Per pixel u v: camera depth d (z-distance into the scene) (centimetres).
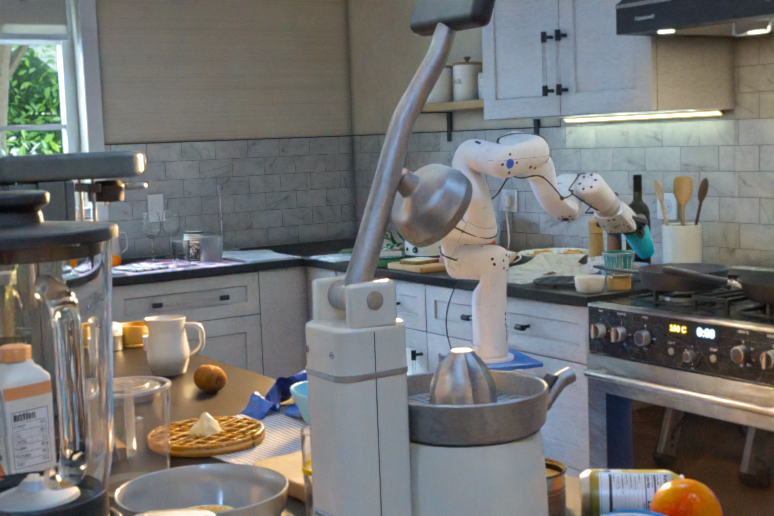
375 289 102.7
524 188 433.5
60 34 464.7
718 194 356.1
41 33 461.8
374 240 105.2
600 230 375.5
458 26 107.4
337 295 105.5
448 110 447.4
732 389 276.4
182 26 486.3
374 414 103.5
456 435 105.6
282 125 514.8
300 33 516.7
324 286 106.8
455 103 432.9
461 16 106.0
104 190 202.0
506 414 106.0
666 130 371.7
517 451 107.8
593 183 319.3
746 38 342.1
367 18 515.4
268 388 214.5
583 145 404.6
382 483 104.5
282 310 451.5
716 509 122.1
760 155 341.5
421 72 107.7
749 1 280.2
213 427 175.3
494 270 310.0
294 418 190.0
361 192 530.9
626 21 315.0
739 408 267.4
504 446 107.1
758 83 339.9
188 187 491.6
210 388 211.2
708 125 357.0
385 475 104.6
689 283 298.4
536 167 303.7
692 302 293.6
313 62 521.2
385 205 105.6
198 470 136.8
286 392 198.2
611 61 342.7
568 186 323.9
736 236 351.6
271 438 177.7
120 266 446.9
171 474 135.6
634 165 384.9
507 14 380.8
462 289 370.0
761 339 268.6
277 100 512.6
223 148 499.2
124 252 478.1
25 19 458.0
